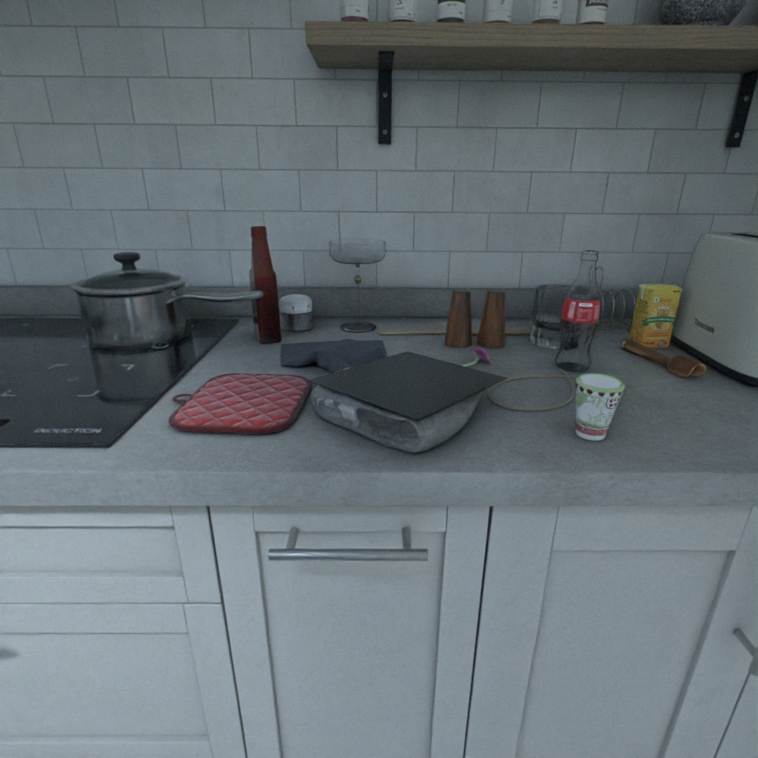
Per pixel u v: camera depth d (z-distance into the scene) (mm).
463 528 528
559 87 891
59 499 486
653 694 641
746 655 604
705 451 520
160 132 913
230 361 772
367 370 614
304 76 881
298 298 917
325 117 906
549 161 937
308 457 502
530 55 772
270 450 515
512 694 627
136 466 484
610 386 541
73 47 861
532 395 655
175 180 944
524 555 542
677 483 485
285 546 545
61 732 660
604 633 599
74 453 506
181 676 621
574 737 673
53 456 500
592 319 705
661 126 916
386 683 629
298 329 927
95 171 937
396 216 972
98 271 1008
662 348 851
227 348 833
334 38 721
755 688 627
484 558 559
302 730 662
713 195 962
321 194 956
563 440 540
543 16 746
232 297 769
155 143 920
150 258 999
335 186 950
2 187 946
